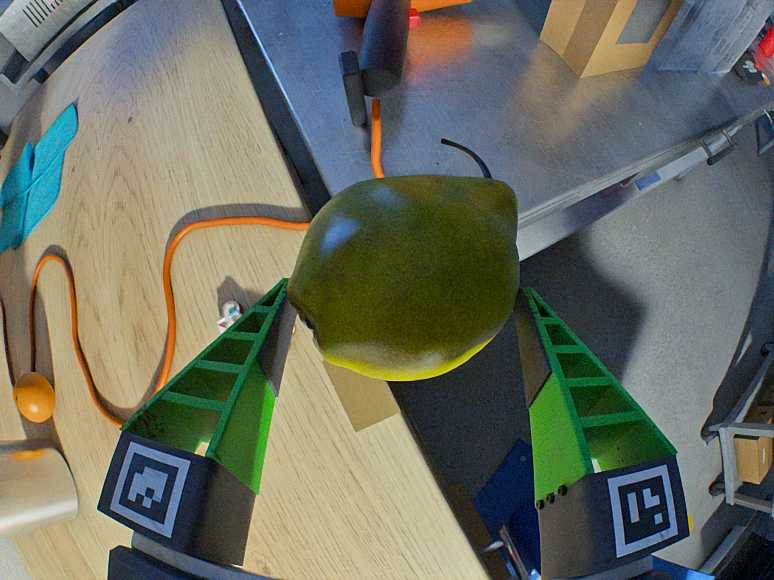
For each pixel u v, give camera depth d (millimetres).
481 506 969
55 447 199
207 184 241
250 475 76
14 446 146
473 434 1032
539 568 634
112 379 215
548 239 875
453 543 182
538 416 86
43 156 276
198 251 230
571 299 1096
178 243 233
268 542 187
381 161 235
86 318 227
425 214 88
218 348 88
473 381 1066
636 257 1110
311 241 97
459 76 249
